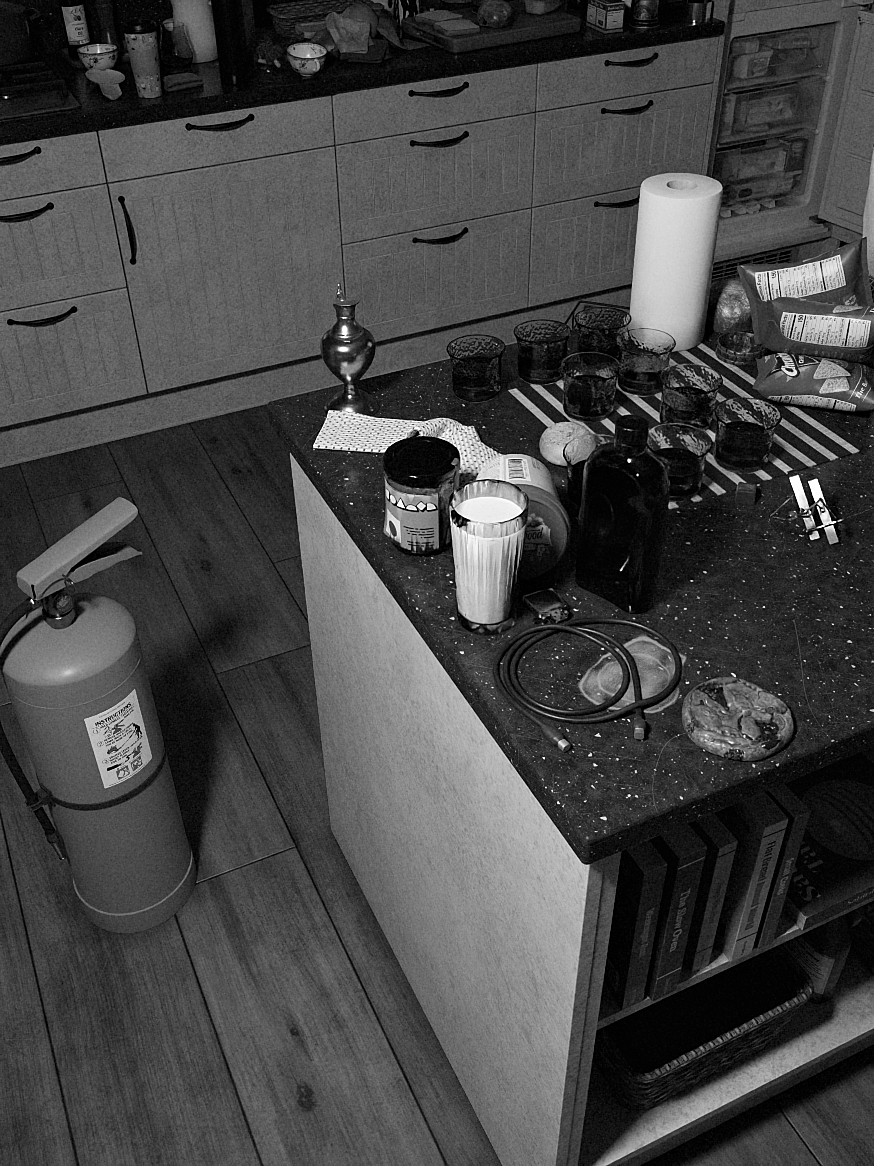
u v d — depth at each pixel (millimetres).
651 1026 1583
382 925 1948
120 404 3201
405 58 2982
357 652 1581
